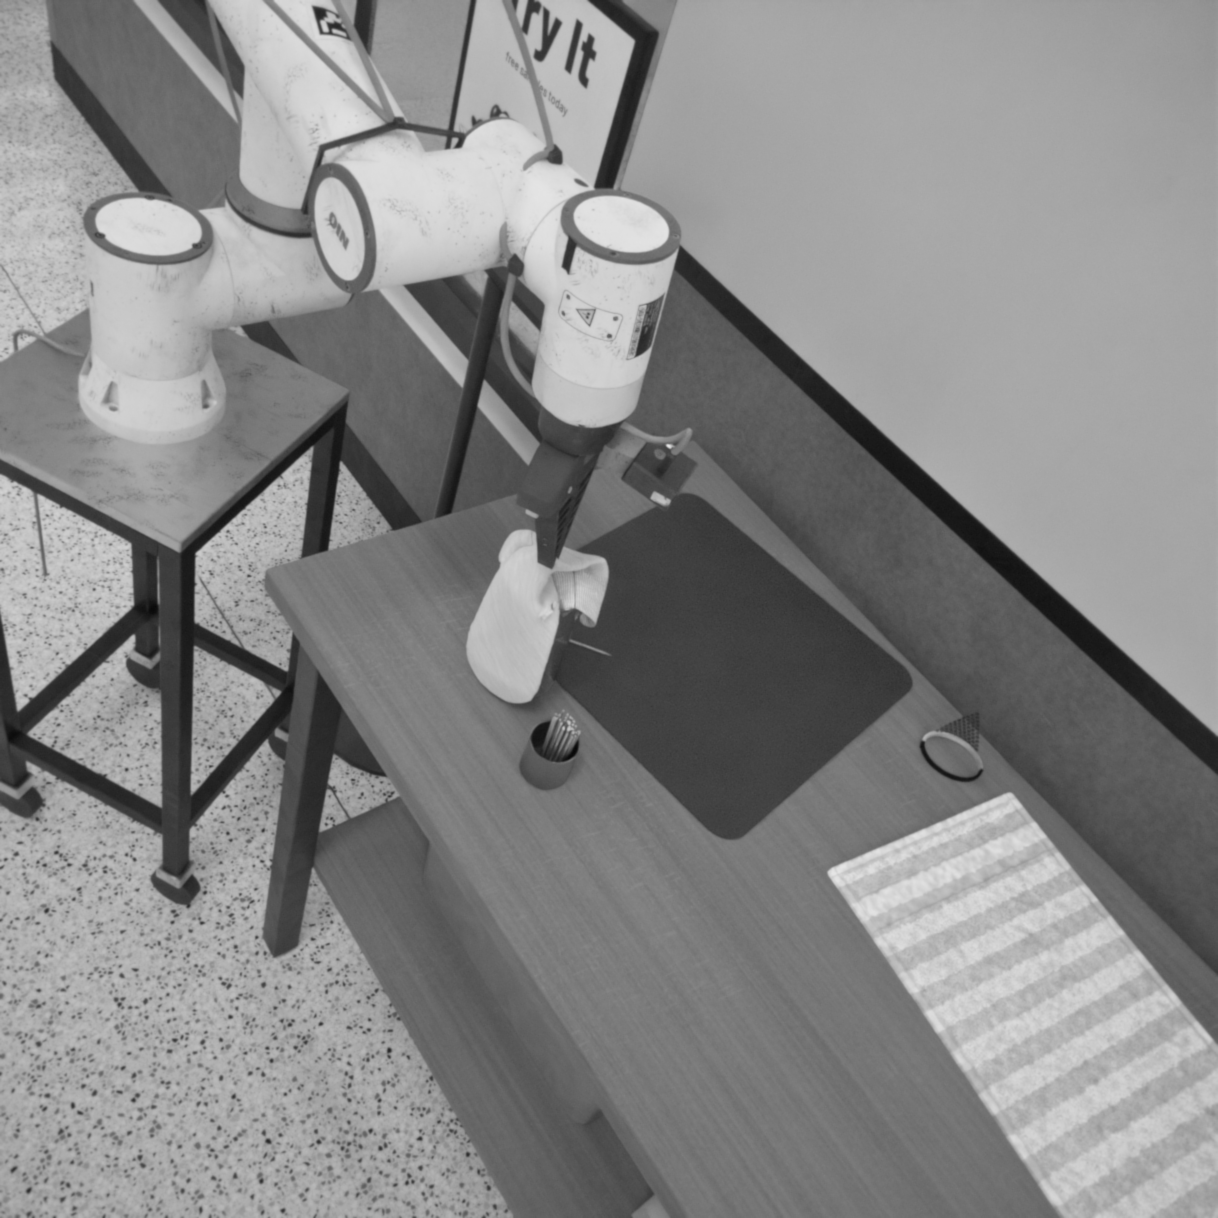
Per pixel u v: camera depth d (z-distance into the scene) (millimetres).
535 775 1019
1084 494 1110
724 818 1059
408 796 1008
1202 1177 948
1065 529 1137
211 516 1176
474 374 1480
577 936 947
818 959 991
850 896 1036
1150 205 986
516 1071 1407
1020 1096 950
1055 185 1043
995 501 1189
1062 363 1088
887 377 1249
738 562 1298
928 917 1043
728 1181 851
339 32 759
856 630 1272
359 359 2211
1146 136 973
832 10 1170
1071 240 1047
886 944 1013
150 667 1878
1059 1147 931
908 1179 886
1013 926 1060
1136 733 1142
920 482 1252
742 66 1279
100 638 1734
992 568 1213
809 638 1245
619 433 864
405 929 1490
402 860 1552
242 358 1345
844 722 1177
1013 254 1094
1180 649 1083
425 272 756
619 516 1303
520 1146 1352
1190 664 1080
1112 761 1172
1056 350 1089
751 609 1253
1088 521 1115
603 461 863
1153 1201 923
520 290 1345
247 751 1669
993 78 1060
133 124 2755
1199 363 992
